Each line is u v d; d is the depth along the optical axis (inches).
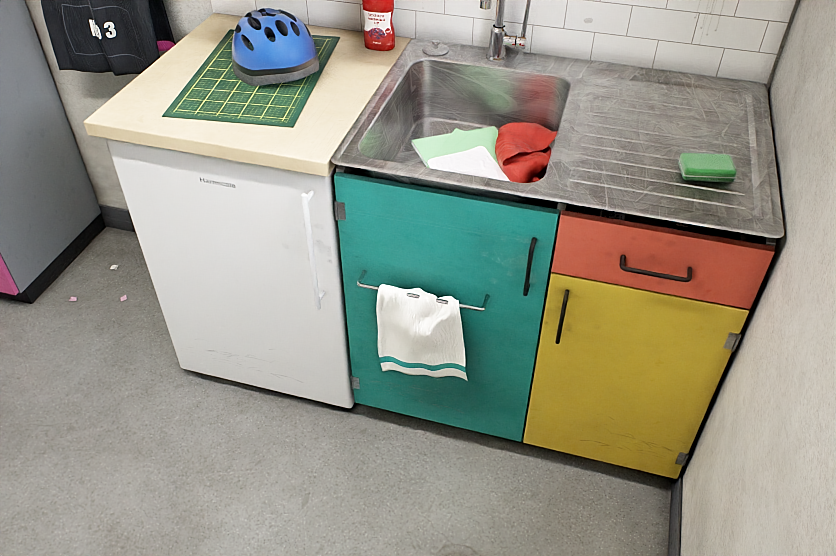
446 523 74.55
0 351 91.51
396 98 68.88
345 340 75.43
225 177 64.93
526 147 67.92
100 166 102.01
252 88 68.00
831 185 45.59
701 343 61.58
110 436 82.25
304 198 61.58
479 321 67.33
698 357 62.69
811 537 37.76
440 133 74.32
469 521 74.72
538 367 69.14
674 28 67.98
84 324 94.92
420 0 73.10
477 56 72.82
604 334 64.01
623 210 54.48
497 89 72.52
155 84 68.78
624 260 57.47
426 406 78.00
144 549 72.49
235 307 76.62
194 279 75.51
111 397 86.26
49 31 84.22
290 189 63.69
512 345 68.18
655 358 64.17
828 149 47.61
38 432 82.64
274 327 76.98
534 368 70.53
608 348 64.98
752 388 54.55
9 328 94.39
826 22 54.03
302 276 70.57
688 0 66.06
